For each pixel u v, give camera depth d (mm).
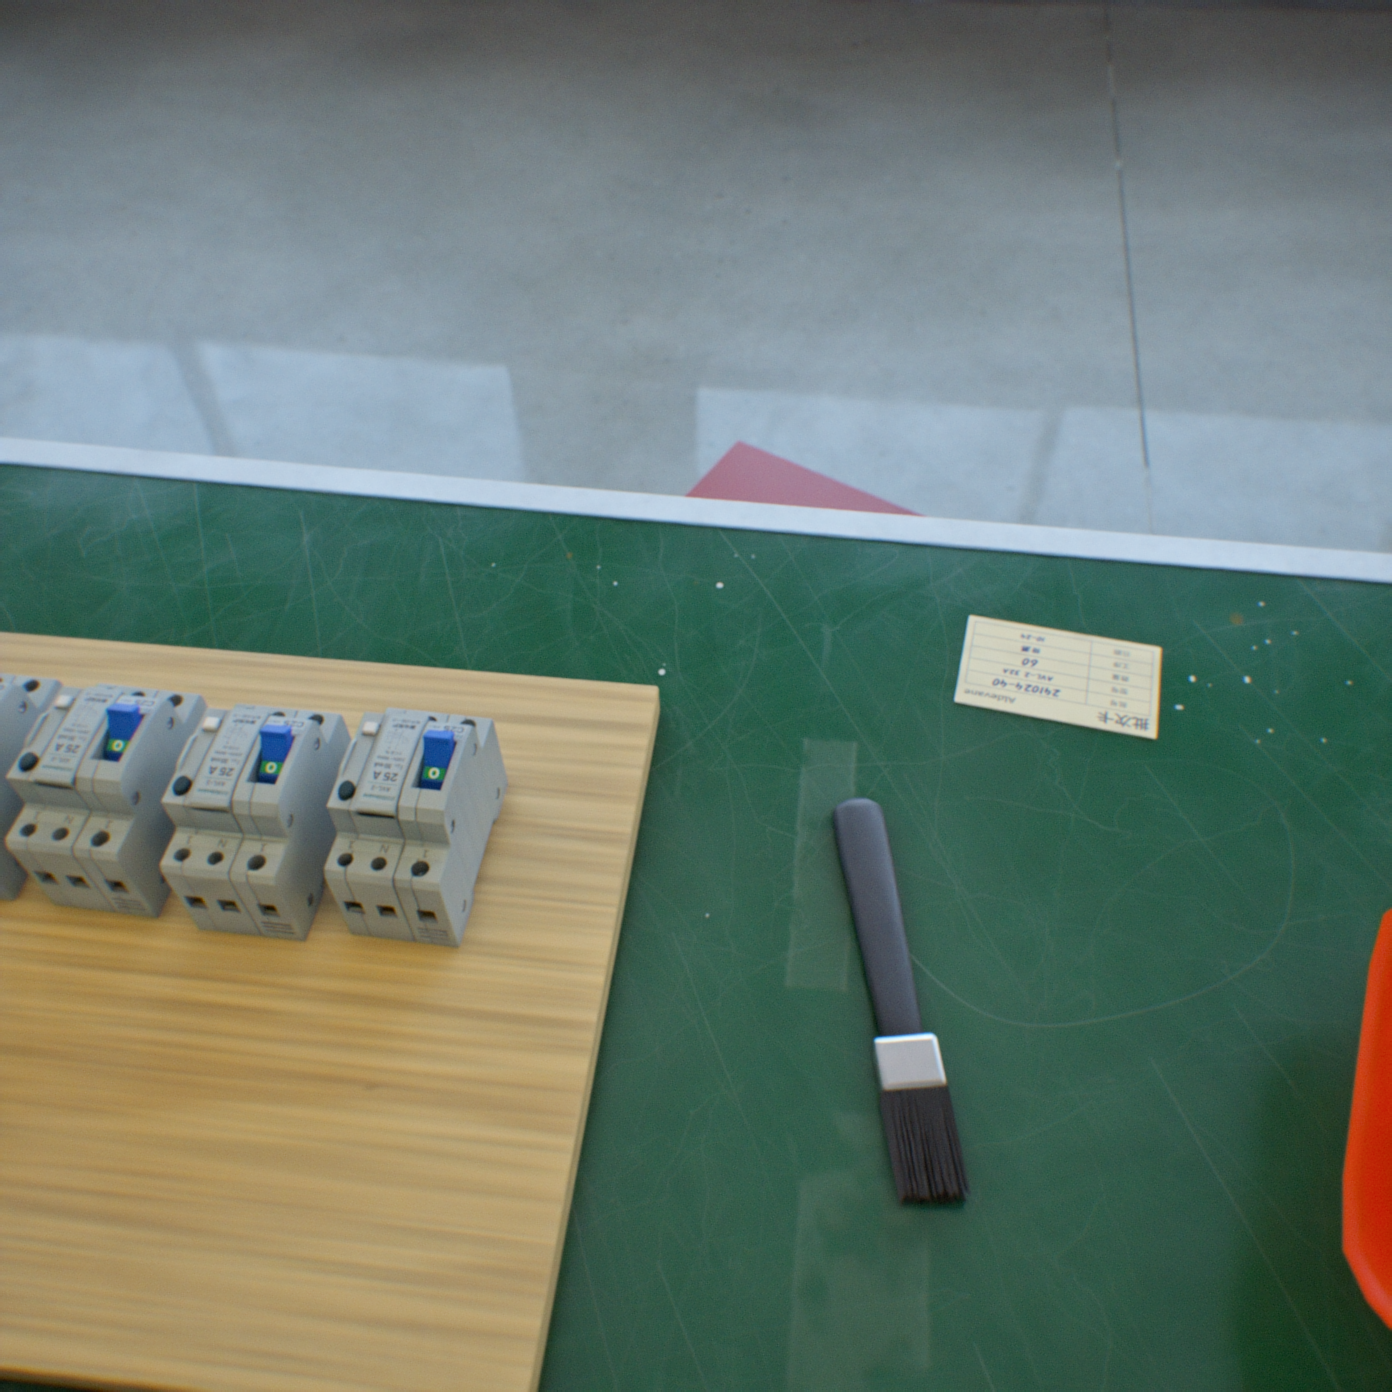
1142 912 527
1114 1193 459
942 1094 472
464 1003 491
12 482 715
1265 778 567
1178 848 546
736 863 547
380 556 671
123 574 668
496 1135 459
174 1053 483
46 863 496
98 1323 426
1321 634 618
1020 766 575
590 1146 474
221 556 674
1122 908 529
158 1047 485
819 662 616
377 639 634
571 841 535
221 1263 436
